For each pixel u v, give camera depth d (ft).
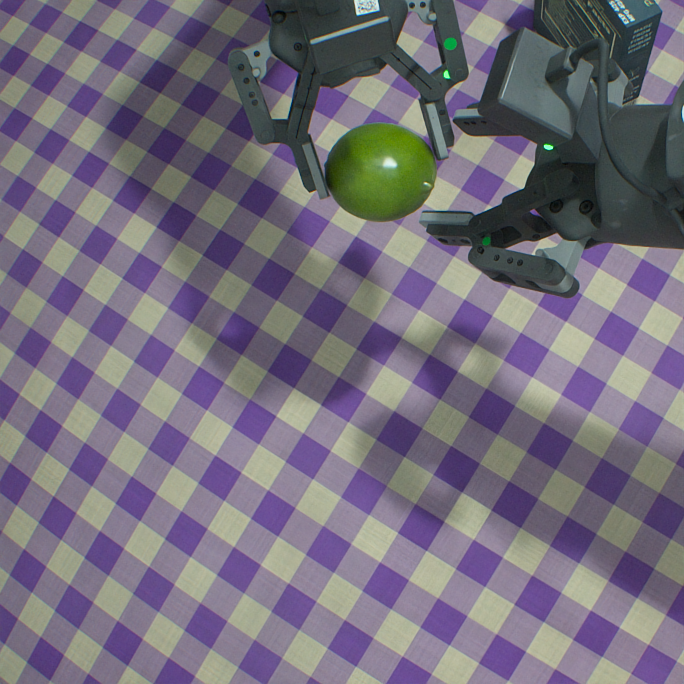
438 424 2.903
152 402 2.909
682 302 2.967
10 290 2.968
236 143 3.048
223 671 2.780
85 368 2.926
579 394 2.919
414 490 2.871
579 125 1.490
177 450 2.886
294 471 2.878
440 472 2.880
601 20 2.568
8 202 3.019
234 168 3.034
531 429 2.902
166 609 2.808
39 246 2.993
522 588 2.827
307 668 2.785
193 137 3.053
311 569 2.832
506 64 1.422
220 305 2.959
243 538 2.845
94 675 2.772
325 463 2.882
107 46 3.115
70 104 3.078
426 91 1.877
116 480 2.870
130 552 2.834
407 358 2.934
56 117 3.070
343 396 2.915
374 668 2.786
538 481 2.877
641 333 2.950
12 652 2.778
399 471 2.880
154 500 2.861
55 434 2.891
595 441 2.897
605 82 1.337
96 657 2.781
